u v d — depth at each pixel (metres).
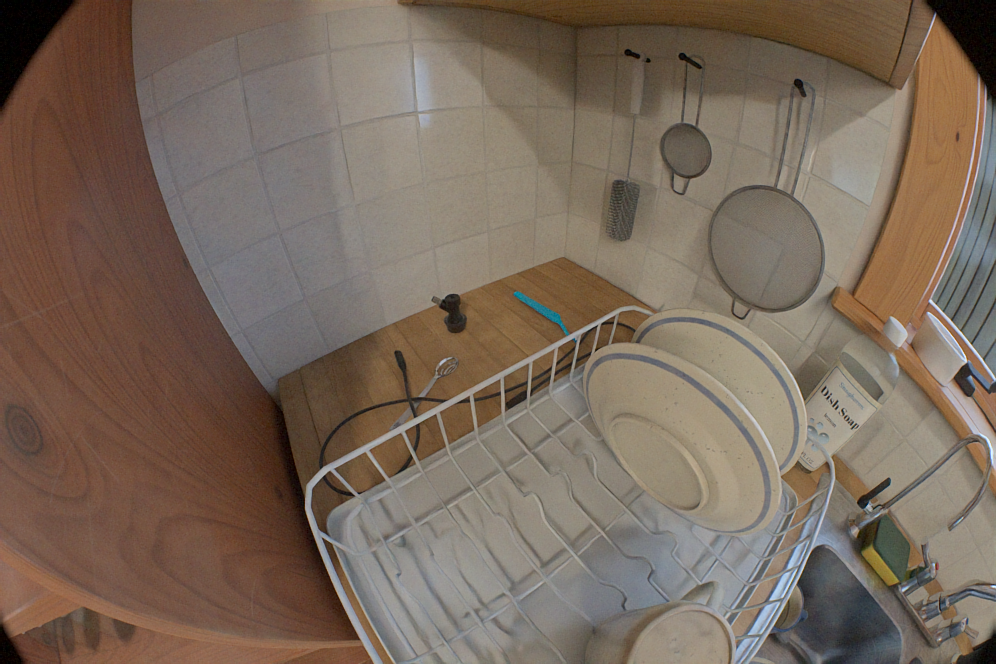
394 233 0.432
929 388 0.131
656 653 0.119
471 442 0.332
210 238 0.266
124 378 0.108
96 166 0.066
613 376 0.213
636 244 0.513
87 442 0.061
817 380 0.314
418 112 0.334
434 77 0.308
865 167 0.144
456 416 0.393
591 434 0.336
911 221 0.114
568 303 0.556
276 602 0.165
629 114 0.381
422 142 0.366
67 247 0.053
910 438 0.176
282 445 0.399
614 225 0.501
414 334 0.505
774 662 0.225
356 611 0.228
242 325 0.357
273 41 0.165
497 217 0.522
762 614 0.187
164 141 0.155
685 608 0.134
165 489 0.115
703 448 0.156
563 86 0.410
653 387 0.179
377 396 0.417
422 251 0.480
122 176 0.106
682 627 0.127
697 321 0.202
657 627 0.130
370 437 0.371
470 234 0.513
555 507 0.306
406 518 0.298
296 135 0.264
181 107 0.146
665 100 0.320
